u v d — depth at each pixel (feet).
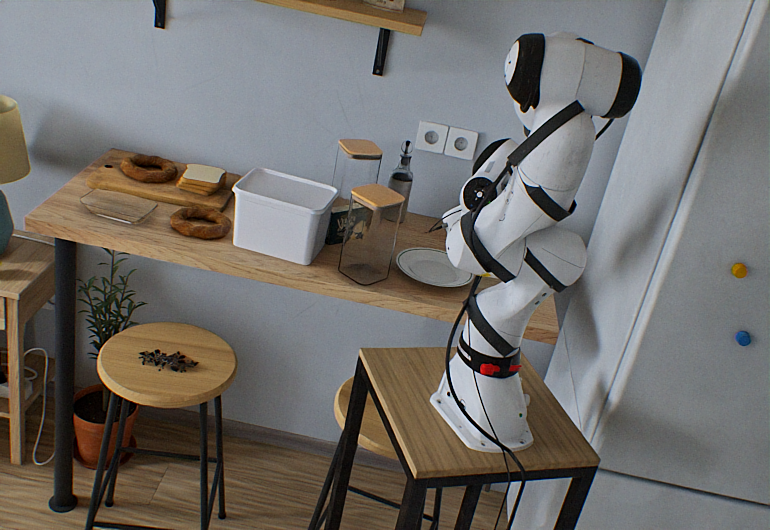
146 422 9.124
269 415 9.063
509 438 5.067
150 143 7.814
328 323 8.485
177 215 6.637
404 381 5.470
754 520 6.170
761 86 4.810
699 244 5.268
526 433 5.172
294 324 8.529
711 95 5.131
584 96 4.255
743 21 4.868
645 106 6.628
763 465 5.950
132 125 7.753
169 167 7.337
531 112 4.851
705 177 5.075
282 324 8.543
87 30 7.403
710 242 5.255
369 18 6.416
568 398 7.149
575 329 7.422
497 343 5.017
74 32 7.422
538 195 4.392
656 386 5.750
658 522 6.264
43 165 8.018
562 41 4.249
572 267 4.821
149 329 6.908
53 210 6.526
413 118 7.470
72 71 7.581
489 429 5.001
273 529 8.109
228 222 6.737
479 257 4.723
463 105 7.375
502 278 4.849
